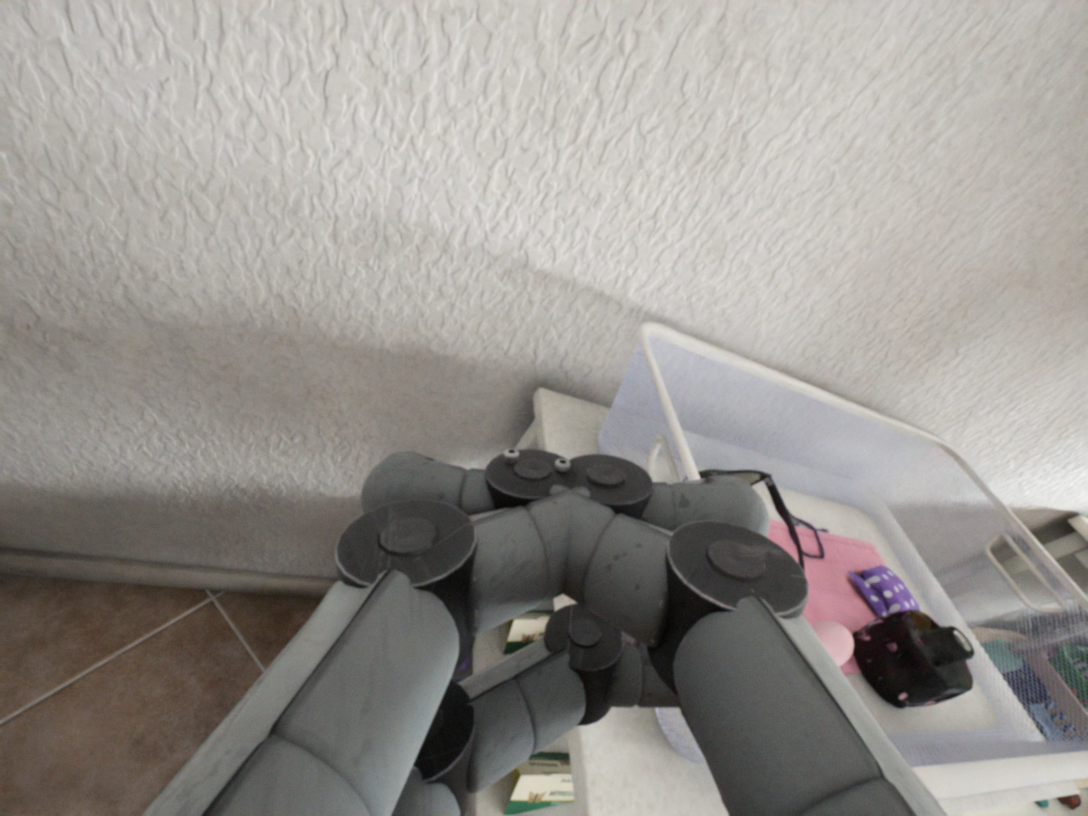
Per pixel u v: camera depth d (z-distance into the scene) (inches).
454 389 22.45
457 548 2.30
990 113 15.58
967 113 15.51
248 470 25.39
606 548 2.54
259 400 21.75
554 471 3.10
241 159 14.42
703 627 2.09
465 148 14.80
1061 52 14.47
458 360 21.15
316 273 17.41
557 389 23.14
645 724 13.38
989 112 15.55
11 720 26.12
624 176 15.92
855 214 17.79
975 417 28.42
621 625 2.52
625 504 2.82
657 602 2.34
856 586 22.75
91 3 11.60
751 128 15.19
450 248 17.20
